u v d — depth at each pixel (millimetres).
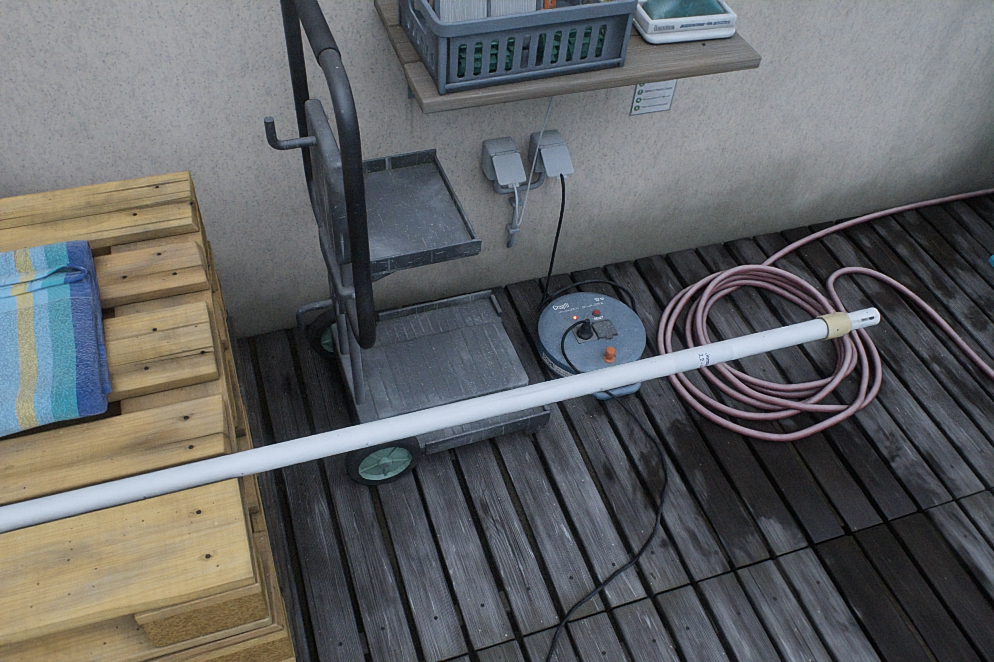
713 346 1277
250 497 1229
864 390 2162
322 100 1773
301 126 1673
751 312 2354
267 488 1743
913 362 2266
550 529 1869
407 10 1475
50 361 1150
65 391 1110
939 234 2649
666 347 2225
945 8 2159
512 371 2020
